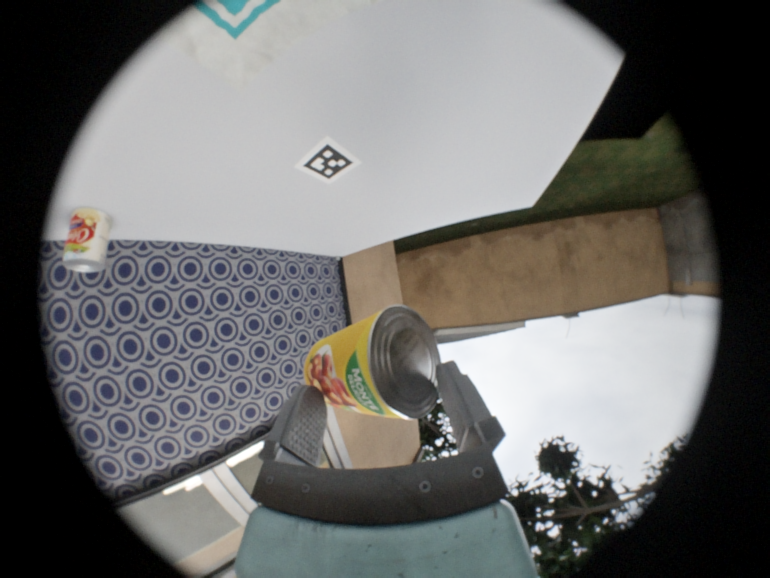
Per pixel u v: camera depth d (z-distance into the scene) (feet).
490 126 0.475
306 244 1.760
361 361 0.276
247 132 0.371
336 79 0.285
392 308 0.364
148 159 0.198
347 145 0.594
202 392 0.820
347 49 0.191
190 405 0.700
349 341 0.334
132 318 0.461
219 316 1.092
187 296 0.868
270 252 1.611
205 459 0.605
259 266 1.489
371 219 1.451
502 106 0.356
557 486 4.428
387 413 0.266
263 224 1.095
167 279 0.728
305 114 0.390
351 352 0.307
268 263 1.582
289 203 0.941
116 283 0.363
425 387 0.330
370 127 0.512
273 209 0.950
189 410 0.678
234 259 1.260
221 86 0.166
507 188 1.003
